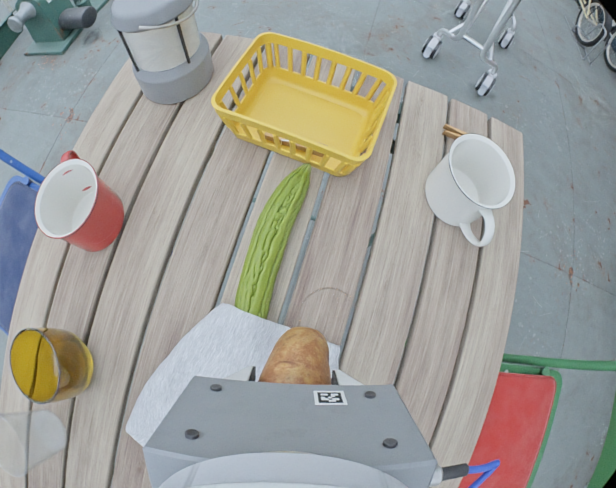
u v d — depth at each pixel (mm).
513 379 569
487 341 355
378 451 115
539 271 1133
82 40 1312
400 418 140
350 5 1404
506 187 327
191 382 170
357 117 409
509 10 809
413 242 377
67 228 346
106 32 1323
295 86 414
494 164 343
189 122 400
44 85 1240
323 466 74
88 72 1255
